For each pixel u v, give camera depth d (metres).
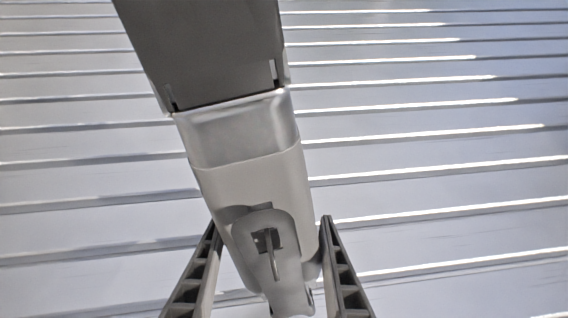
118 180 0.293
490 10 0.569
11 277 0.234
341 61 0.437
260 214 0.116
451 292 0.244
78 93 0.366
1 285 0.230
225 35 0.093
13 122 0.332
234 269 0.246
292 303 0.177
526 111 0.388
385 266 0.254
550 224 0.287
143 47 0.091
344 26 0.501
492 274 0.254
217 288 0.236
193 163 0.119
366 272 0.250
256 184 0.126
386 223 0.291
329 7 0.538
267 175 0.124
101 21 0.470
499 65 0.451
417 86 0.409
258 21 0.092
